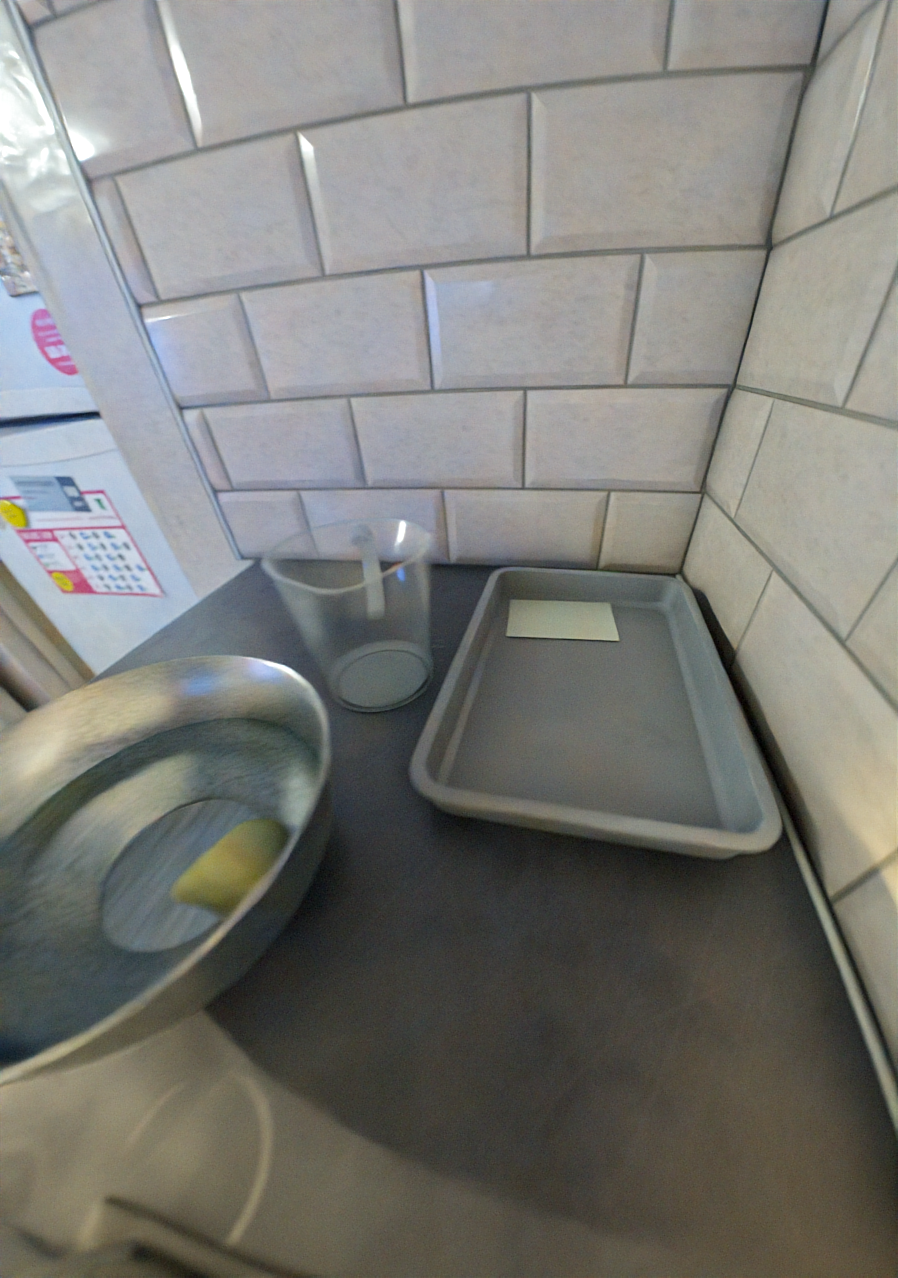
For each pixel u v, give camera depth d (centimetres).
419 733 30.9
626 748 28.4
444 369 39.6
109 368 44.6
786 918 19.6
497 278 34.2
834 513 21.6
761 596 29.9
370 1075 16.0
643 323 34.4
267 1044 16.9
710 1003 17.2
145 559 73.2
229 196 33.3
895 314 17.3
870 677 18.8
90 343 43.1
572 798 25.5
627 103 26.1
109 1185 13.6
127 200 34.5
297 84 28.1
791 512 25.8
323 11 25.3
